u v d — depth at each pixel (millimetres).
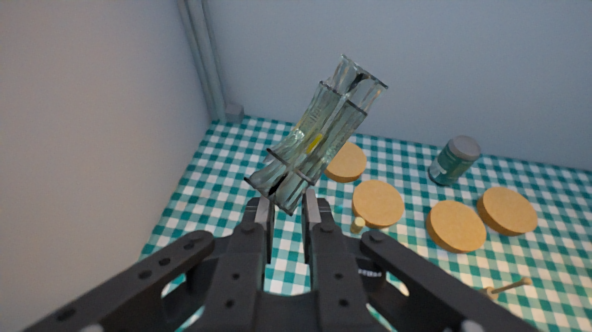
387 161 649
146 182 470
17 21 241
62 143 303
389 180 615
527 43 457
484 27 449
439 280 78
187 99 560
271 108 684
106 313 65
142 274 77
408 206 576
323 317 60
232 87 651
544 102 539
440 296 73
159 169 502
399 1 440
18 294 283
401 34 482
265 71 597
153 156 477
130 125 406
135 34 385
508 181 631
